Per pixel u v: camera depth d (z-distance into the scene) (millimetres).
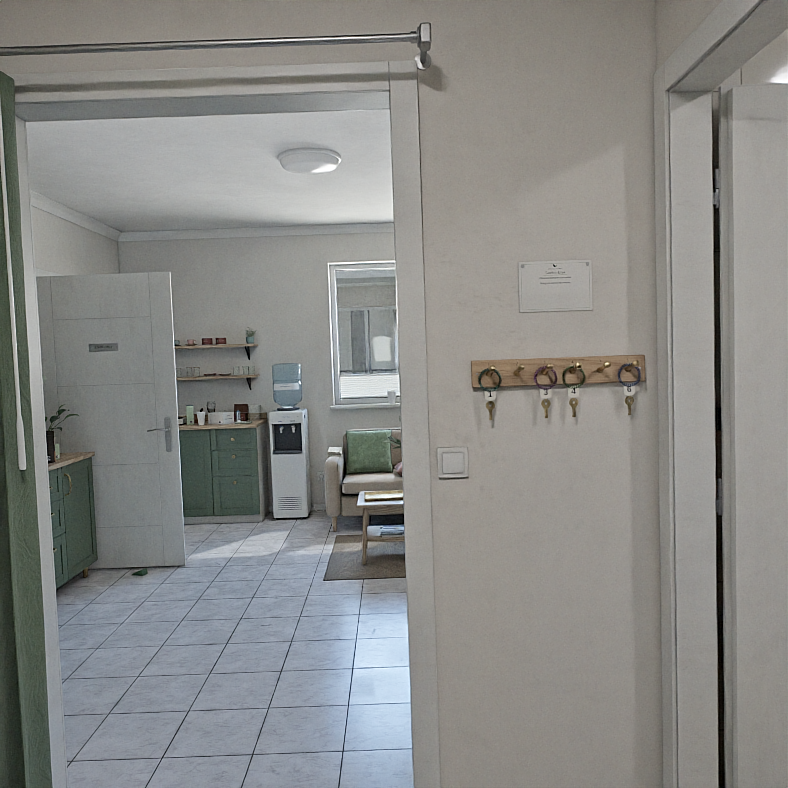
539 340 1785
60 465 4194
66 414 4764
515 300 1779
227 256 6357
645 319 1783
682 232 1687
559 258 1774
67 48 1599
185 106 1801
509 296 1779
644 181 1764
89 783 2361
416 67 1734
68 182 4528
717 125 1748
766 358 1670
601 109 1754
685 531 1728
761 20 1310
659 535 1815
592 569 1819
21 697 1672
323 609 3913
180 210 5480
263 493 6187
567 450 1801
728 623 1737
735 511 1695
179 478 4792
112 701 2931
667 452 1733
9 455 1657
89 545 4607
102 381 4753
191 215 5682
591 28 1742
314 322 6394
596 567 1819
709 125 1673
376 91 1745
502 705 1839
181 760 2478
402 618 3738
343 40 1602
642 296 1780
